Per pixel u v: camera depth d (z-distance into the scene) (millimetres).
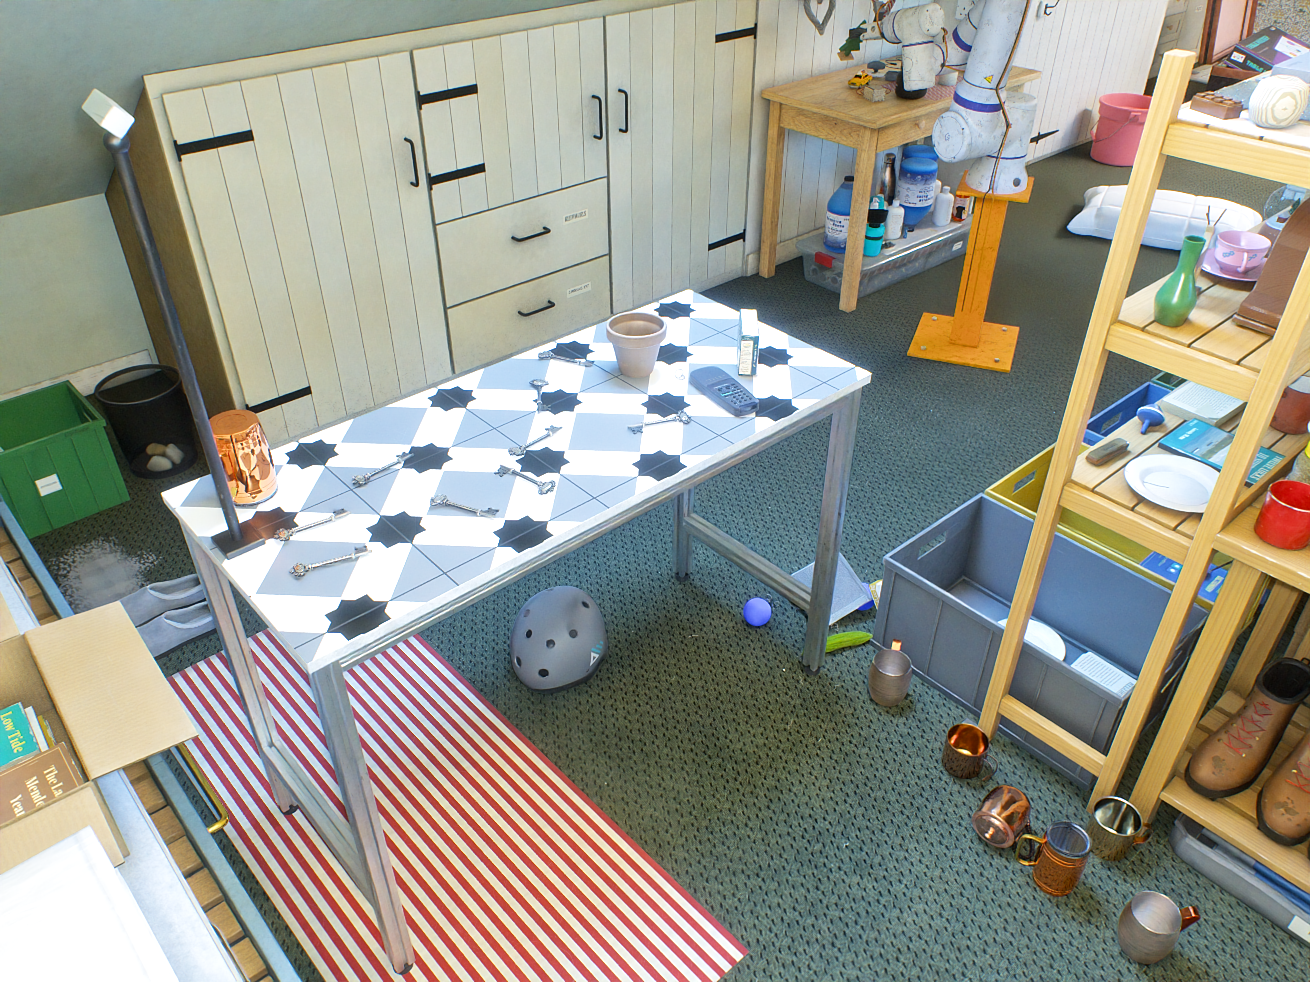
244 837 2060
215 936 1259
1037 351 3744
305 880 1981
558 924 1905
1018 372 3617
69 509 2896
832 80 3963
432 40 2924
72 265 3297
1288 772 1903
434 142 3048
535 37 3116
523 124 3226
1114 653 2418
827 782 2173
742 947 1868
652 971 1831
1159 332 1634
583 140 3410
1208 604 2218
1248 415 1543
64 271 3290
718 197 3959
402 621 1418
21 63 2187
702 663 2459
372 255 3079
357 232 3013
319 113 2781
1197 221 4412
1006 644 2099
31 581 2099
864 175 3686
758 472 3115
